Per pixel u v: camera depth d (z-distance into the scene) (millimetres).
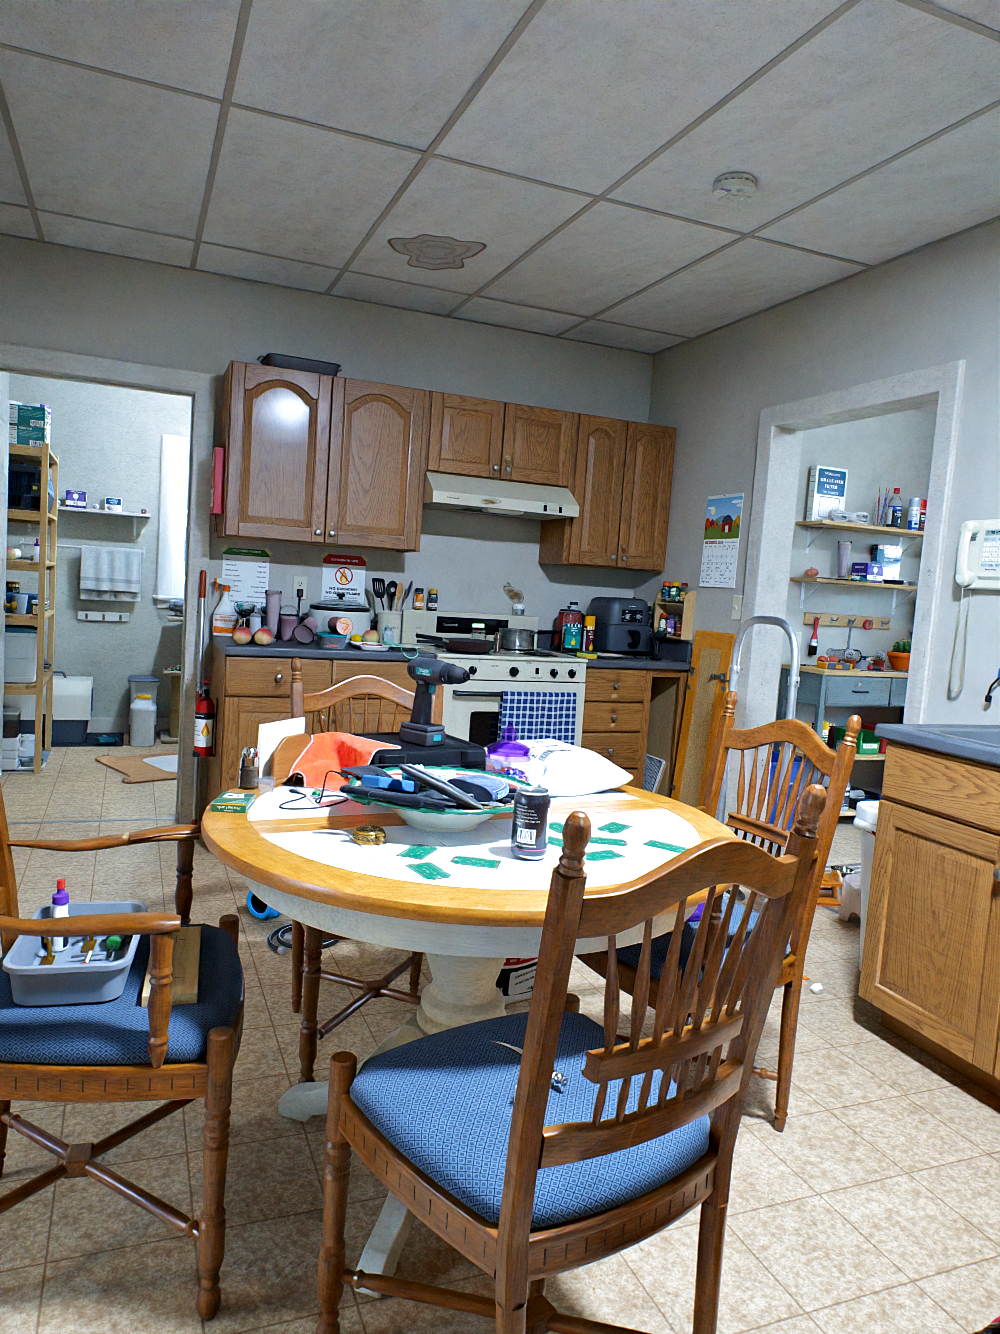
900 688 5114
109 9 2198
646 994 1070
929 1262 1735
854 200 2947
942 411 3177
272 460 4004
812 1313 1590
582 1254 1142
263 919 3191
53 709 5893
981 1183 1989
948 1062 2491
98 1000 1511
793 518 4126
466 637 4693
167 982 1412
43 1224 1676
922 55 2159
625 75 2329
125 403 6270
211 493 4102
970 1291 1668
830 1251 1746
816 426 3976
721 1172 1302
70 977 1491
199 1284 1561
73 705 5938
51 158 3045
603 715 4418
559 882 978
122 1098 1422
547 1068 1040
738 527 4241
